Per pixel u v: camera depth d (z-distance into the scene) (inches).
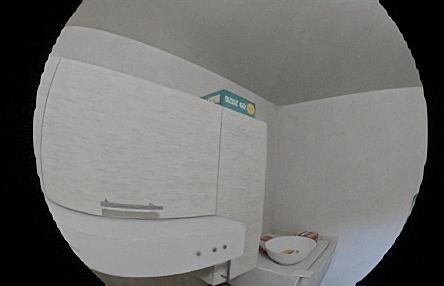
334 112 48.82
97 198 12.66
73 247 5.10
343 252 35.30
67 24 12.86
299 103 57.87
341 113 47.12
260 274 27.24
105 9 17.18
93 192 12.46
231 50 33.71
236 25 26.28
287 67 37.93
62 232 4.74
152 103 18.40
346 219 39.07
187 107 21.67
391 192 30.12
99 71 13.76
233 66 39.82
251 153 29.42
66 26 13.27
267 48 32.01
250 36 28.95
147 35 27.75
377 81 33.78
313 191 49.12
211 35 29.18
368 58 26.55
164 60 33.68
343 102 46.97
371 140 38.93
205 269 22.33
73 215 8.94
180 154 20.43
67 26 13.76
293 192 53.65
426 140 18.92
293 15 22.05
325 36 25.06
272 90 50.88
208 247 15.33
